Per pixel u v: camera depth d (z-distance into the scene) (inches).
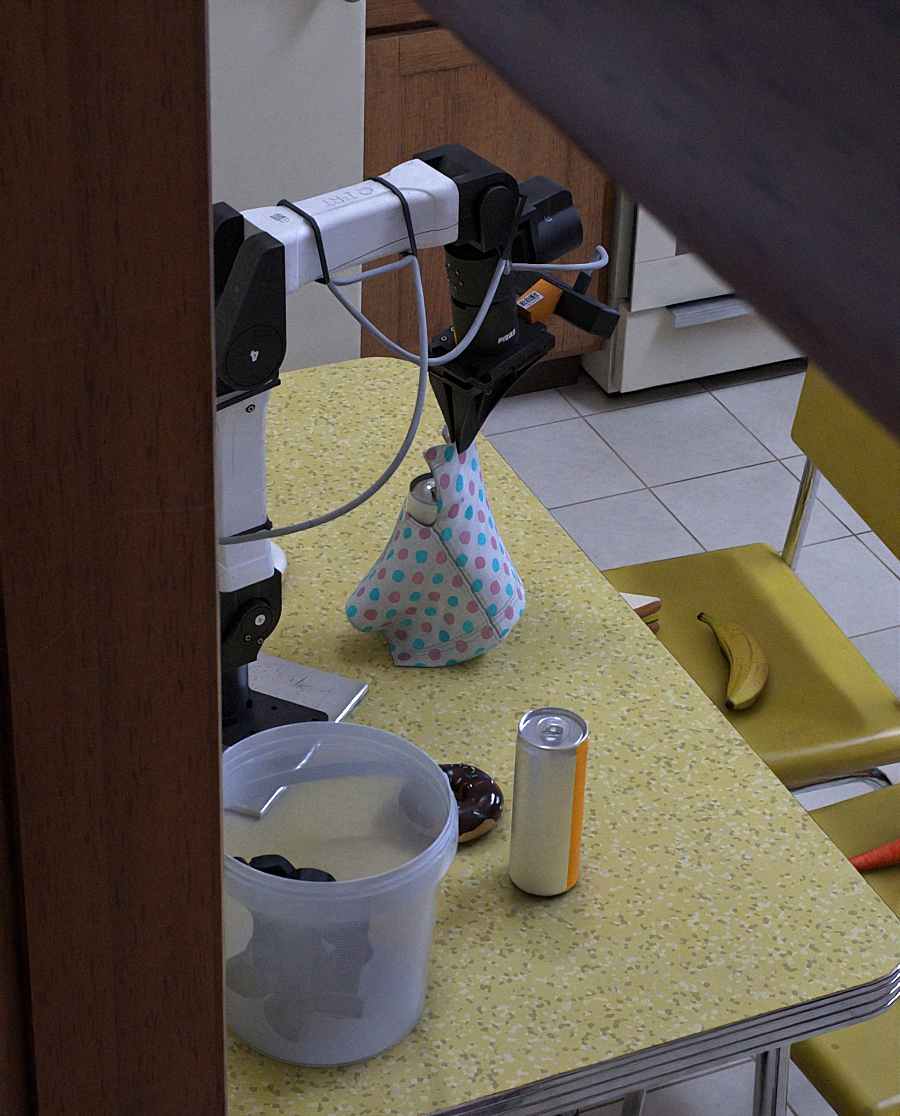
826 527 160.34
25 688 39.75
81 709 40.38
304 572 102.25
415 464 108.98
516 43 14.14
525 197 89.06
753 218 12.11
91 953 43.01
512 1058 80.97
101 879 42.29
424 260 159.23
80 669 39.98
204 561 40.43
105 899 42.54
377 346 161.01
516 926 85.89
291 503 106.26
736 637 116.19
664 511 161.26
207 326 38.58
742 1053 83.36
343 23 141.80
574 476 164.25
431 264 159.59
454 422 94.45
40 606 39.10
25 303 36.40
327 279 86.05
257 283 83.82
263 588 90.89
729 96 11.93
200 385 38.76
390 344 86.97
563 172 160.37
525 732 84.54
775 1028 83.46
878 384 11.48
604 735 94.36
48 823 41.26
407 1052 81.04
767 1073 89.35
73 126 35.82
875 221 11.03
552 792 84.52
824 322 11.78
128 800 42.25
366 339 160.42
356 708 95.22
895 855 105.44
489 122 156.09
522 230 91.03
